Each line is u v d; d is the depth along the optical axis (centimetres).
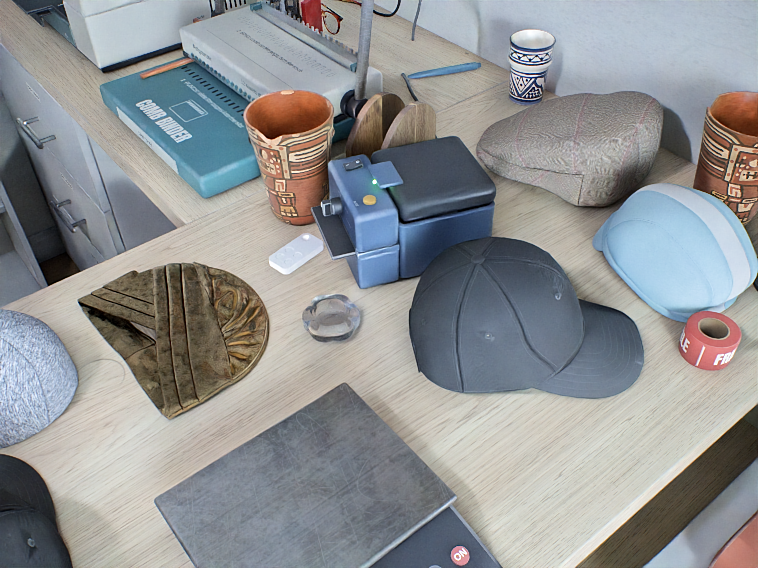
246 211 112.0
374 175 95.0
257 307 96.0
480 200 94.3
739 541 81.8
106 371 89.7
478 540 69.9
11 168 221.5
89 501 76.9
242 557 67.0
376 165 96.6
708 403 84.2
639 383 86.5
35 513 67.1
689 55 111.2
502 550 72.0
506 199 112.7
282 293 98.8
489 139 119.0
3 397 78.3
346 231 98.2
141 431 83.2
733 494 93.6
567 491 76.5
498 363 80.1
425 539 69.3
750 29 102.2
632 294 97.2
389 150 100.0
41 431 83.5
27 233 235.9
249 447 75.6
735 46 104.9
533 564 70.9
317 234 107.6
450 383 84.2
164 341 90.7
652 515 117.9
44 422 83.1
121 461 80.4
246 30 134.5
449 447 80.7
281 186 102.6
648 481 77.1
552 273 81.5
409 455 74.4
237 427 83.3
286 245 104.3
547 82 136.1
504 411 84.0
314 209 101.8
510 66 129.9
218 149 116.3
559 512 74.8
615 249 95.4
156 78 133.6
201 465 79.8
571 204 111.4
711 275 87.7
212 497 71.5
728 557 81.3
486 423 82.9
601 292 97.6
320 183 104.1
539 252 83.3
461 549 68.8
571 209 110.5
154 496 77.2
